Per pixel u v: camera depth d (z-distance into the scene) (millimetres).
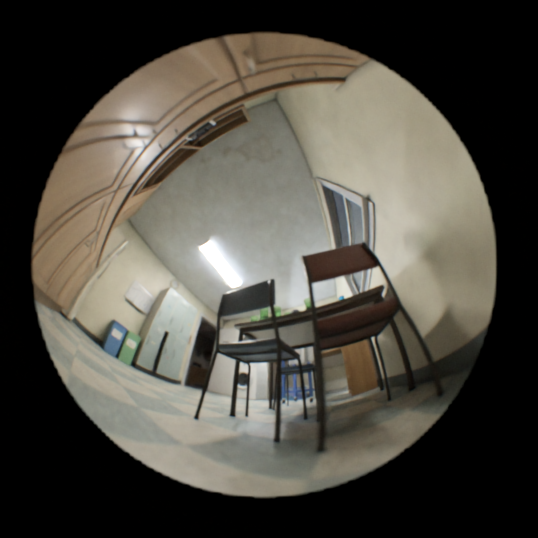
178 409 391
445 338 172
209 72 93
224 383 2696
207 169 1724
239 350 678
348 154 627
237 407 906
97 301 1191
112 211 490
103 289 1373
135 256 2238
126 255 2018
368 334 581
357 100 223
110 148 130
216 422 366
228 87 191
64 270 221
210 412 534
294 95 619
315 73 142
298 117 920
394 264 613
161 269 2872
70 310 446
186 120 288
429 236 281
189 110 235
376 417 192
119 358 1047
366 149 436
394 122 163
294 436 246
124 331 1348
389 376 649
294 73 157
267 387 2056
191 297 3558
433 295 292
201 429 240
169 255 2805
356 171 656
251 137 1433
